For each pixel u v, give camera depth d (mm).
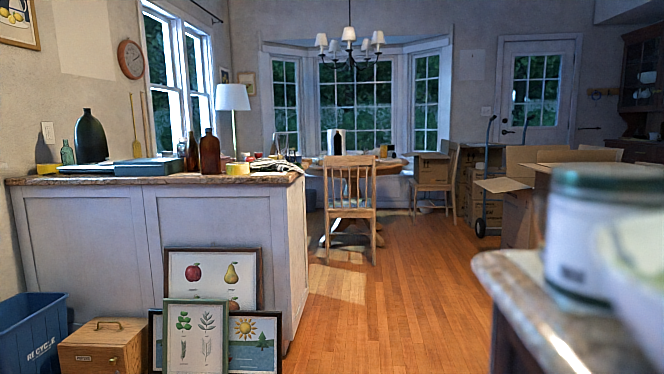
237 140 4929
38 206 1784
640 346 352
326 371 1723
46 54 1984
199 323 1686
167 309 1694
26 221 1793
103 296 1841
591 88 4496
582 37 4392
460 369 1718
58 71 2062
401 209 4834
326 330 2062
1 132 1736
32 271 1838
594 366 326
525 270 525
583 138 4601
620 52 4405
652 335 220
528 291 468
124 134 2624
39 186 1757
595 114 4543
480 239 3566
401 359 1798
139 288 1819
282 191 1674
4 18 1743
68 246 1808
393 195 4903
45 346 1644
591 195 395
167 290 1738
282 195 1677
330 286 2613
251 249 1707
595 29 4383
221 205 1714
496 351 606
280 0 4589
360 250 3329
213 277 1729
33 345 1582
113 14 2518
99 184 1710
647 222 355
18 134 1821
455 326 2076
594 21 4348
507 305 468
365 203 2928
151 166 1712
